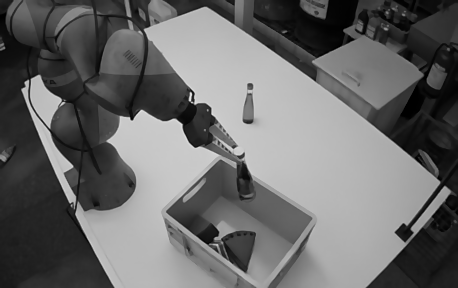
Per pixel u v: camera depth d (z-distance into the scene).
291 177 1.442
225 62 1.940
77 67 0.700
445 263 2.020
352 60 1.954
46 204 2.328
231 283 1.119
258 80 1.840
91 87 0.677
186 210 1.206
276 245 1.245
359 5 4.232
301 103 1.728
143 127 1.622
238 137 1.582
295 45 3.354
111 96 0.656
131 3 3.891
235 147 0.885
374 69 1.905
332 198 1.375
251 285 0.947
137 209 1.342
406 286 1.944
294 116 1.669
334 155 1.516
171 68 0.714
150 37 2.116
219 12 4.002
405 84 1.828
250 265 1.196
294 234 1.204
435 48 2.456
